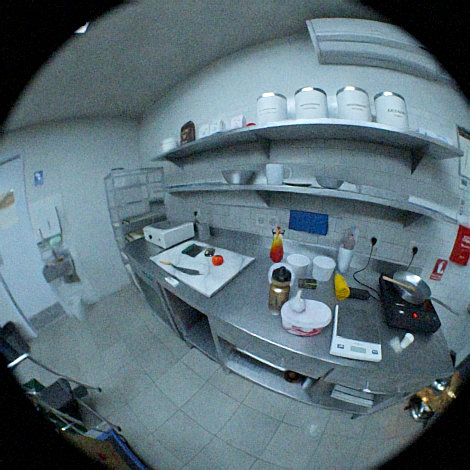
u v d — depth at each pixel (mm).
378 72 300
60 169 875
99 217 1504
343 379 338
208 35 430
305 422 515
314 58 458
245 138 819
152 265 908
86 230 1366
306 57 477
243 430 514
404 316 340
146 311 1559
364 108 376
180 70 802
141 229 1791
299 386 662
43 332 670
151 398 655
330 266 699
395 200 446
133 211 1943
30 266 679
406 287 441
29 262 668
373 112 461
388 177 560
